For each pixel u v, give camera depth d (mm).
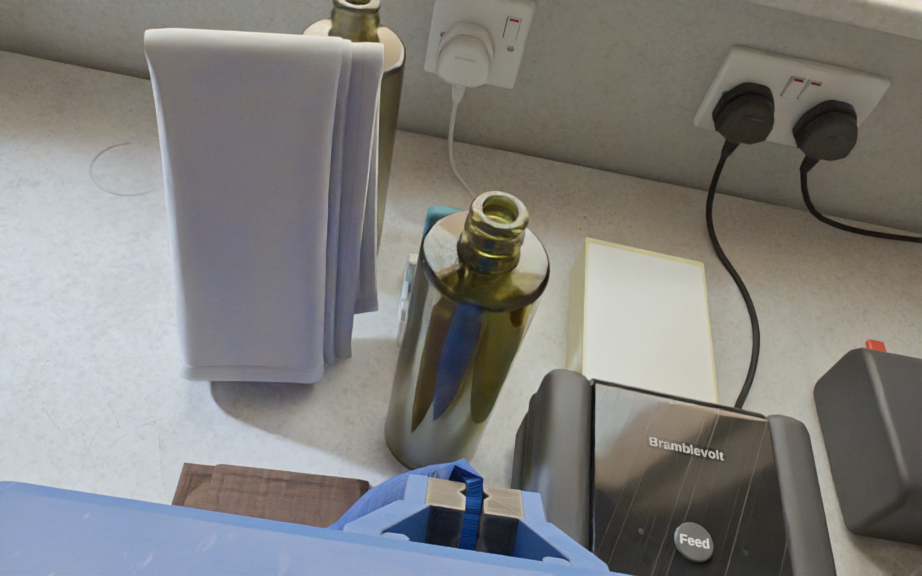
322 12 661
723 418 468
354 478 503
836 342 658
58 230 594
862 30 623
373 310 548
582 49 663
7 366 515
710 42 645
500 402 563
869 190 751
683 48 652
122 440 496
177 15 678
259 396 532
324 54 424
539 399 470
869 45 632
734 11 621
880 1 579
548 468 428
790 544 425
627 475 431
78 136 661
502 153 743
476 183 709
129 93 706
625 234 699
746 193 770
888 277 723
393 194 681
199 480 486
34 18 696
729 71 655
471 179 711
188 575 118
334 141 453
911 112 678
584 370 535
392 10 652
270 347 511
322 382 548
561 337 611
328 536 135
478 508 180
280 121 437
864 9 580
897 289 715
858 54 640
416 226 661
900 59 639
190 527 131
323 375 552
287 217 463
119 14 683
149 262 589
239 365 514
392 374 562
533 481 435
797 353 643
